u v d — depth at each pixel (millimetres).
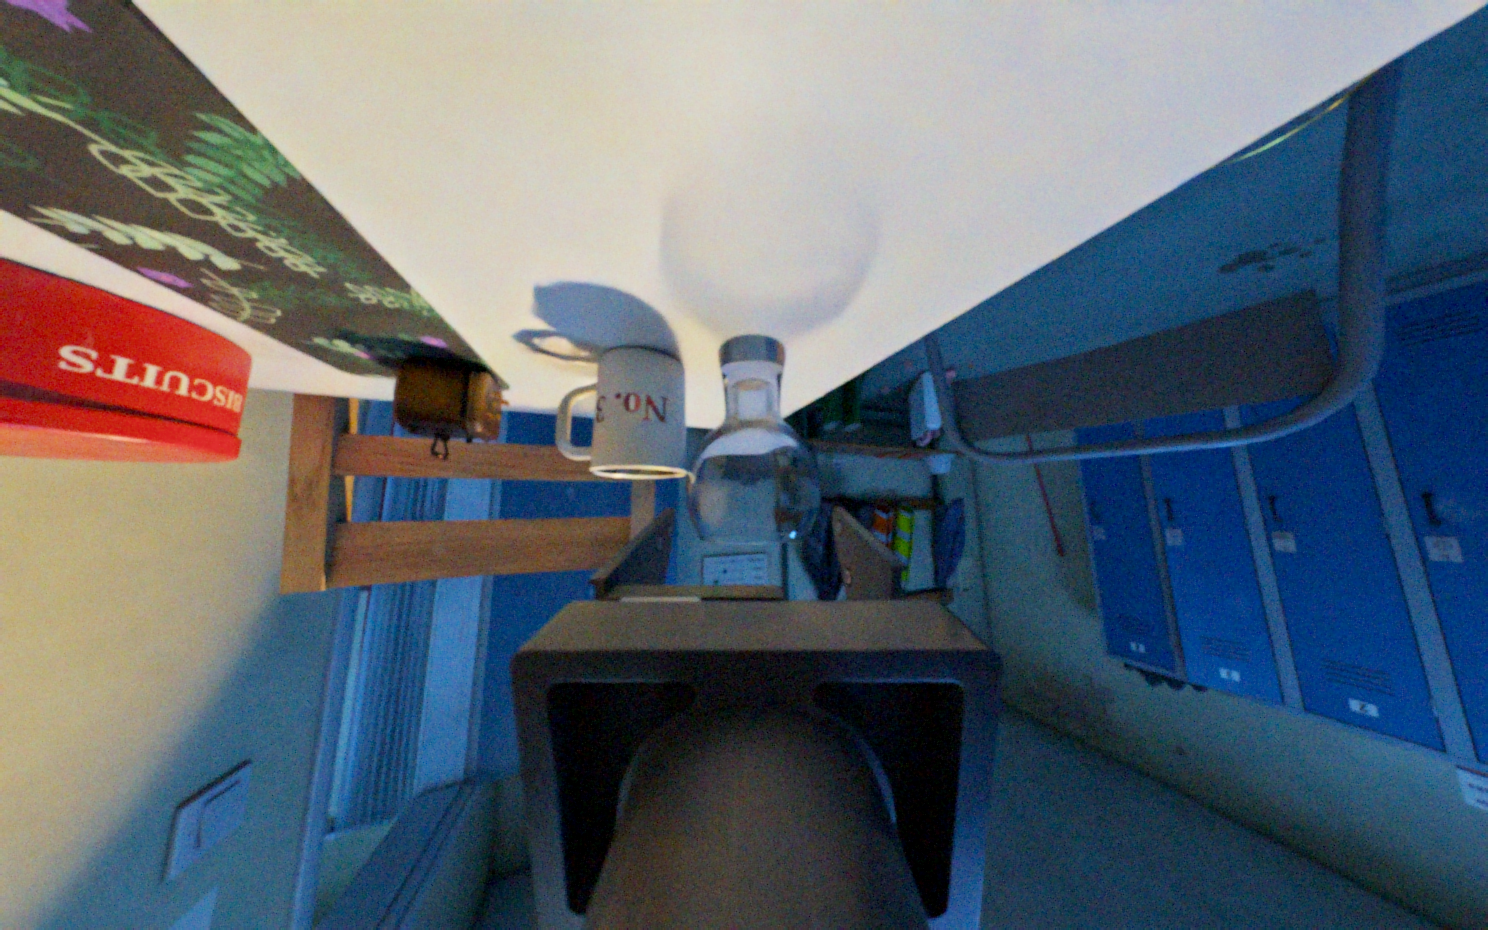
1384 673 1221
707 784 51
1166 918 1339
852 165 122
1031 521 2677
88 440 184
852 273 178
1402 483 1205
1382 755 1418
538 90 99
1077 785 1979
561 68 94
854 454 2522
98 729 357
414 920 948
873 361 286
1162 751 1990
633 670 64
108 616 361
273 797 543
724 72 96
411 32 87
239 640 486
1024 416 544
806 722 62
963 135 113
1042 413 529
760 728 59
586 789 80
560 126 109
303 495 363
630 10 84
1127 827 1718
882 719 80
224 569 464
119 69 91
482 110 104
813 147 116
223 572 463
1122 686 2158
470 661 1375
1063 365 517
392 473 397
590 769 82
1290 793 1608
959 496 3028
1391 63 272
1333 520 1320
